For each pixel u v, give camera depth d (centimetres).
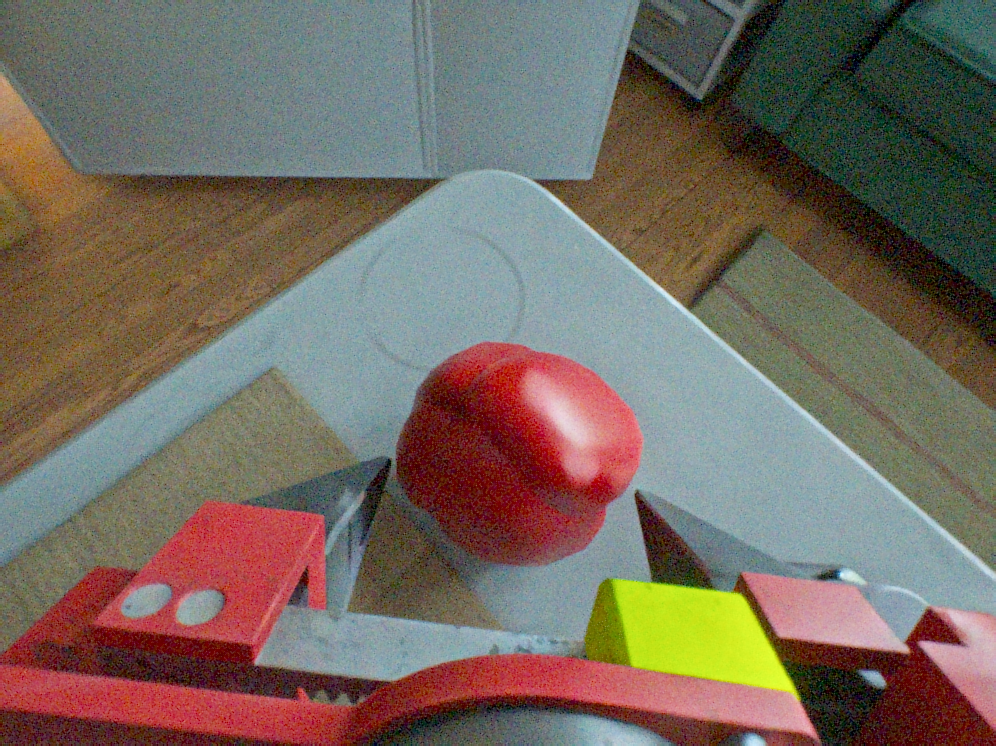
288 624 7.3
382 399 21.4
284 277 105.5
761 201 123.2
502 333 22.9
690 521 13.2
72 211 107.5
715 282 112.1
